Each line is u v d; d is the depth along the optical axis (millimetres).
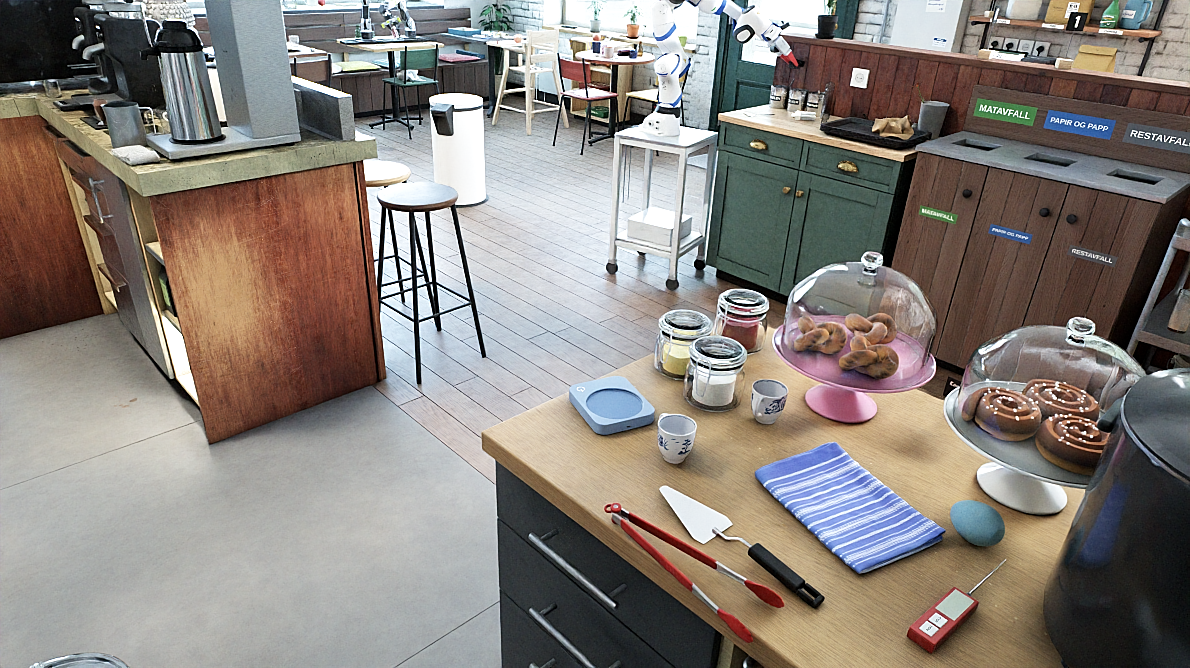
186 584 2163
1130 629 802
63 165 3279
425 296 3914
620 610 1186
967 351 3266
